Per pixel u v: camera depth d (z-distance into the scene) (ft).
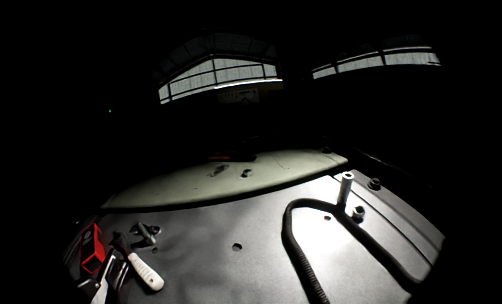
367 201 0.769
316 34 9.837
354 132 9.091
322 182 1.170
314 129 11.851
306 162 1.687
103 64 5.012
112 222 0.845
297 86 5.748
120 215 0.986
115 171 4.369
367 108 12.274
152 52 9.927
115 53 3.033
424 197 0.385
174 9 5.185
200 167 2.144
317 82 21.429
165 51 11.188
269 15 4.415
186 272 0.521
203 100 22.606
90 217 0.833
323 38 10.142
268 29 11.266
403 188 0.716
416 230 0.254
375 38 4.883
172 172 2.123
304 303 0.294
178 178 1.861
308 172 1.459
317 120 17.266
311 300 0.297
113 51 2.899
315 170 1.466
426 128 3.809
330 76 17.291
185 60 17.355
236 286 0.451
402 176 0.740
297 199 0.968
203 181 1.666
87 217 0.835
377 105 9.434
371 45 6.526
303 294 0.343
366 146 5.956
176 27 8.113
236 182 1.528
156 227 0.860
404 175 0.710
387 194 0.713
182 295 0.366
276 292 0.391
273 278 0.473
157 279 0.382
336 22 6.224
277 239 0.719
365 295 0.176
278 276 0.479
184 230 0.867
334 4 3.802
